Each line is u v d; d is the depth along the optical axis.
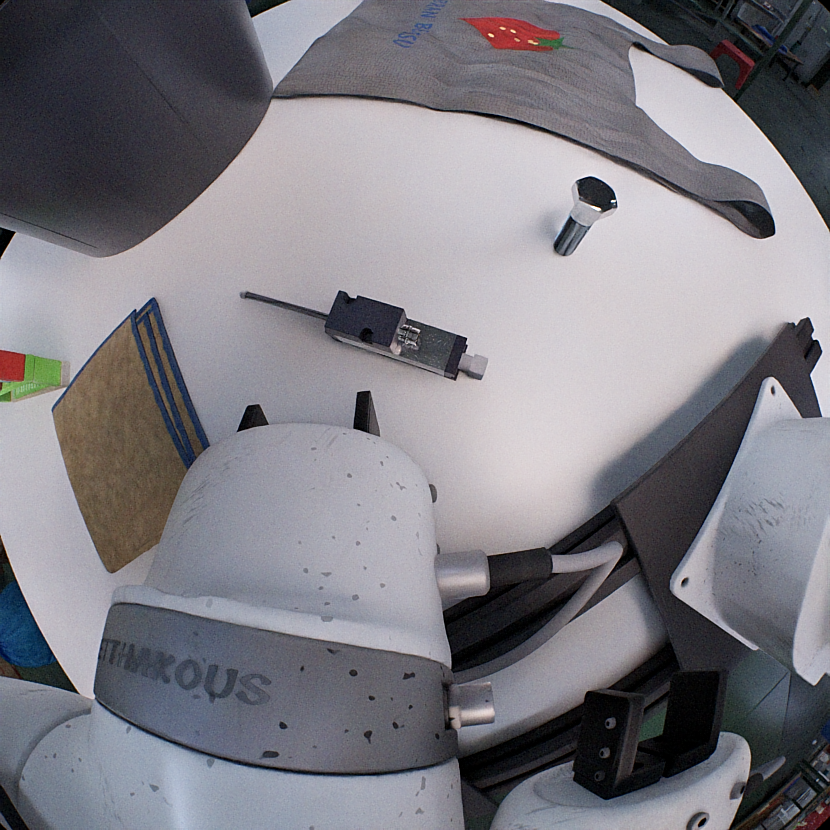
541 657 0.174
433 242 0.189
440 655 0.057
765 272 0.170
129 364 0.194
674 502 0.138
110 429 0.194
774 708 0.709
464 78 0.190
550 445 0.180
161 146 0.139
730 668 0.127
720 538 0.125
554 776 0.053
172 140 0.142
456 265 0.188
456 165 0.190
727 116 0.174
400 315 0.156
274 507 0.069
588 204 0.126
